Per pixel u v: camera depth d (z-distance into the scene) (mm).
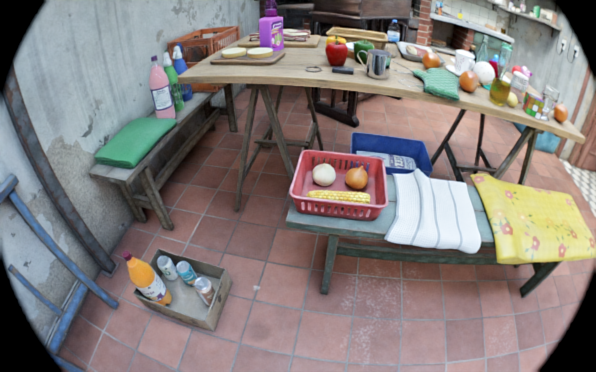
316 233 1297
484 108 747
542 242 635
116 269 1066
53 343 526
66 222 809
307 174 925
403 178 909
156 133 1071
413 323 914
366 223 762
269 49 995
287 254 1202
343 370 786
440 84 775
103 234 1075
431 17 2490
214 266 1009
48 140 707
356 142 1769
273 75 848
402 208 800
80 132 881
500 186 849
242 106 2371
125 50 1045
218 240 1253
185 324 907
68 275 816
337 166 910
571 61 1480
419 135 2016
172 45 1344
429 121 2213
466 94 804
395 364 785
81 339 738
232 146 1872
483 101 772
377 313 966
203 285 897
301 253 1207
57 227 777
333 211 756
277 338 893
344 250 1011
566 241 615
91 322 819
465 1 2640
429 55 937
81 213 926
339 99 2487
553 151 1876
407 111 2344
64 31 643
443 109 2438
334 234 793
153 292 859
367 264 1154
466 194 843
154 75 1078
